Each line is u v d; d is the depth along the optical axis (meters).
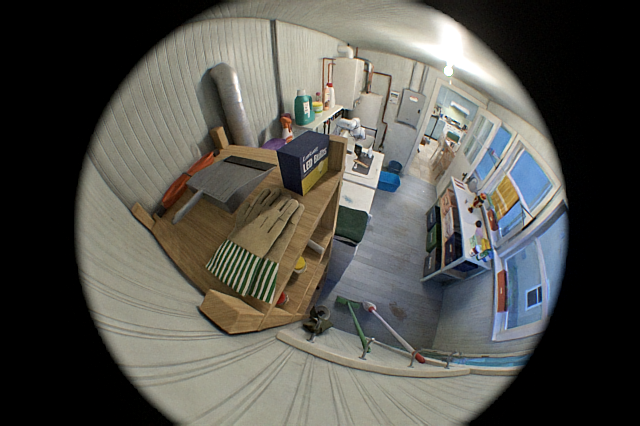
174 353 0.054
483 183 1.321
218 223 0.358
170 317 0.094
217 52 0.259
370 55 1.334
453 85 1.102
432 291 1.714
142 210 0.292
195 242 0.326
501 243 0.870
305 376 0.140
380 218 2.341
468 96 1.072
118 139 0.128
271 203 0.351
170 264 0.263
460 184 1.572
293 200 0.350
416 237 2.165
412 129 2.131
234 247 0.291
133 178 0.249
